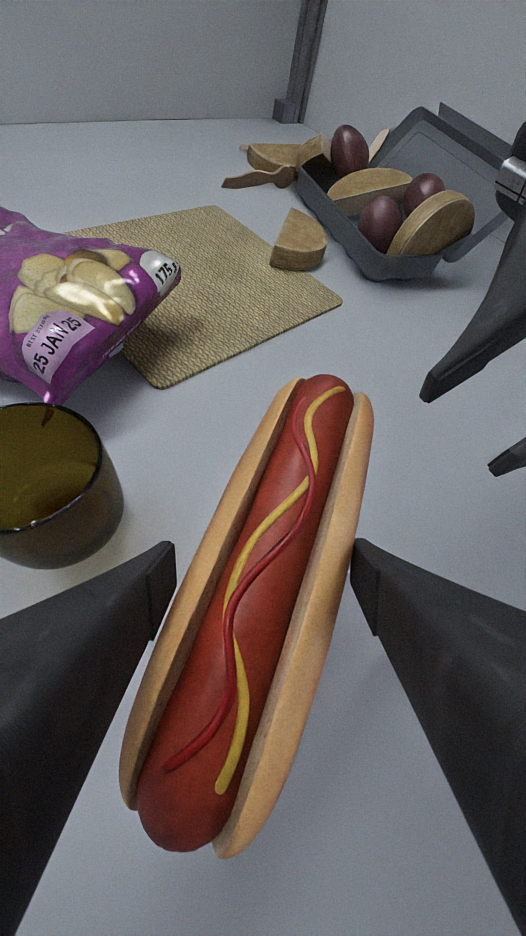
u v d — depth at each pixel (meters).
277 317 0.397
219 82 0.696
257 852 0.169
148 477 0.264
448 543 0.287
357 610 0.242
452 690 0.053
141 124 0.640
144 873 0.158
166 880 0.158
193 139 0.650
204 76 0.670
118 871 0.156
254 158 0.610
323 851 0.174
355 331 0.420
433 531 0.290
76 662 0.054
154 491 0.259
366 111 0.742
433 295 0.509
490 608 0.065
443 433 0.356
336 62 0.733
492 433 0.371
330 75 0.754
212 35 0.632
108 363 0.316
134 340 0.332
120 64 0.575
